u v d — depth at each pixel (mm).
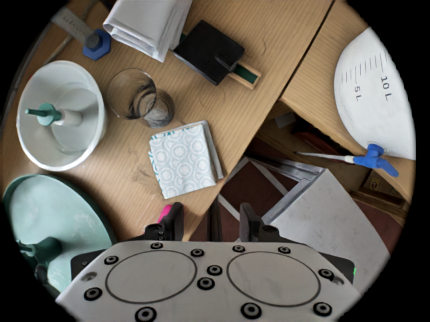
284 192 1162
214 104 386
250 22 370
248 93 382
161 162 384
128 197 407
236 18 370
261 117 385
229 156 393
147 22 298
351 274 72
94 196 409
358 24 360
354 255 381
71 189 374
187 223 407
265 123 1132
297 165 493
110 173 403
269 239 97
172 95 387
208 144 385
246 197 1312
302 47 371
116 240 408
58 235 414
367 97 281
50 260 373
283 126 1129
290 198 399
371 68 256
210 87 383
